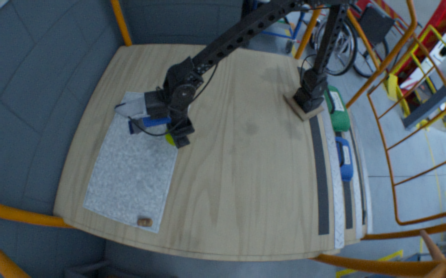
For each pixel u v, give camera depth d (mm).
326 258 442
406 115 1478
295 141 673
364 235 803
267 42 1743
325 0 255
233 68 824
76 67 593
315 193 587
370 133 1322
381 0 1608
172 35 1023
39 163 449
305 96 676
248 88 774
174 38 1045
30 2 253
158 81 773
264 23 316
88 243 717
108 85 761
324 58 474
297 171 621
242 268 885
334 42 415
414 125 1301
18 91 326
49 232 462
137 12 859
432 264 105
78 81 626
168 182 583
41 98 435
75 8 471
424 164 1204
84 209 521
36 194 424
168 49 875
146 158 614
